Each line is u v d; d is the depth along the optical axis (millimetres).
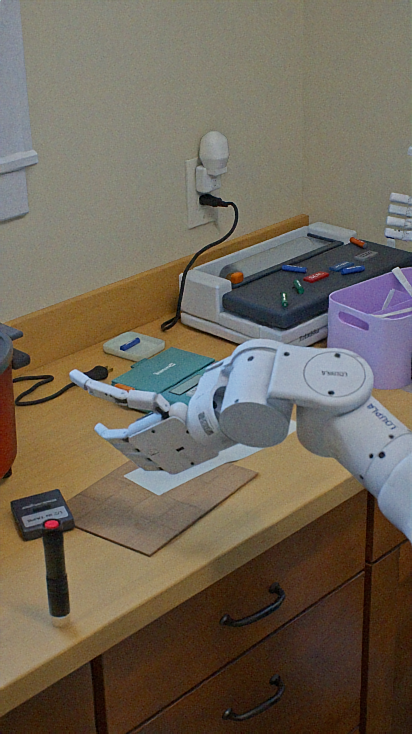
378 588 1823
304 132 2309
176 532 1495
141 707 1477
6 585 1408
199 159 2119
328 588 1718
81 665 1325
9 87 1771
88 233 1986
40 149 1866
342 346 1889
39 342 1948
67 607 1324
